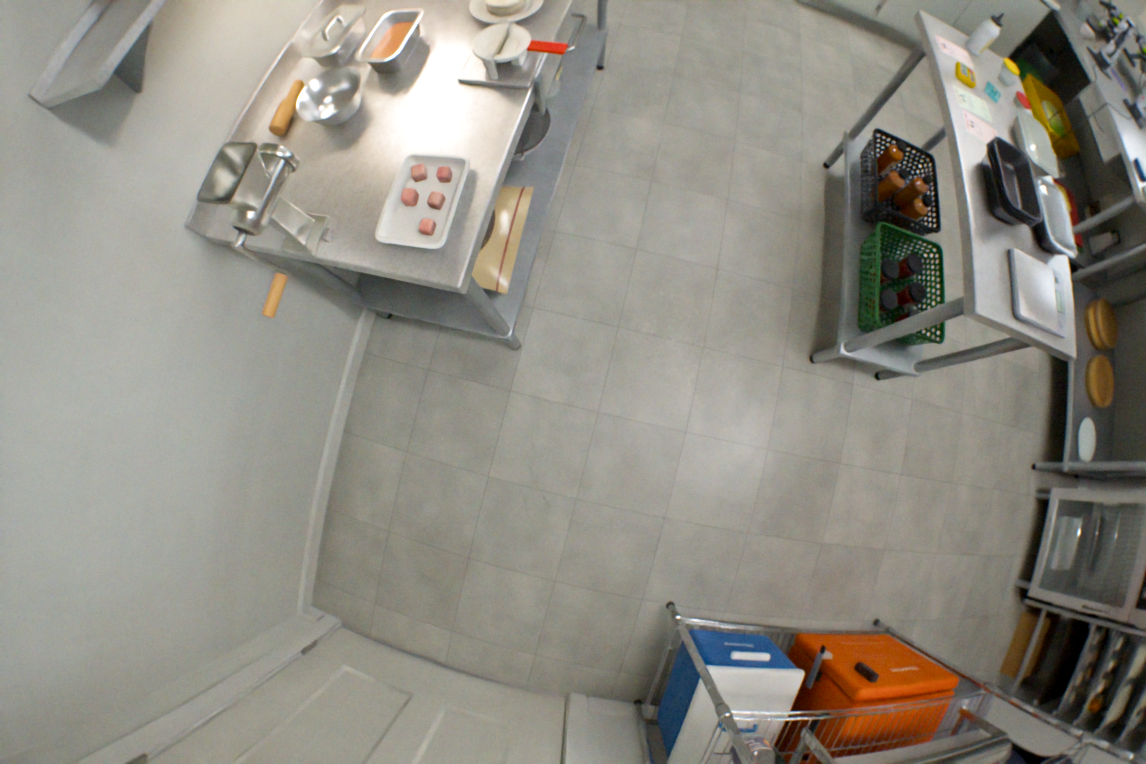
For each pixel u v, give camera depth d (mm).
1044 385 1478
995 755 403
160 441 693
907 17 1607
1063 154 1449
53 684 268
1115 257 1010
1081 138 1456
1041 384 1480
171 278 668
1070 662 884
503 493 1464
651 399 1514
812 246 1609
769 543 1413
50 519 387
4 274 285
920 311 1213
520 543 1432
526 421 1507
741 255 1604
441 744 910
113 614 504
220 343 853
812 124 1720
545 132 1389
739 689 947
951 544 1373
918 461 1446
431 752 862
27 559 312
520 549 1428
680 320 1562
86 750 241
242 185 484
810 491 1442
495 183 721
